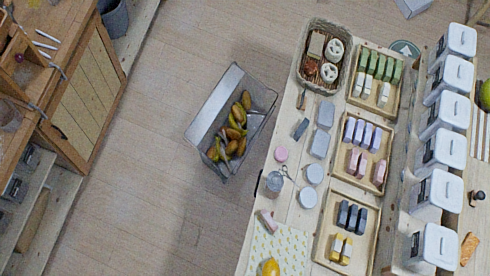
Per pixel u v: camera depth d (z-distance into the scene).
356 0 2.904
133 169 2.425
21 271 2.095
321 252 1.514
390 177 1.631
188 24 2.792
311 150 1.623
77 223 2.306
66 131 1.948
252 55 2.721
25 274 2.091
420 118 1.587
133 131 2.509
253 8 2.854
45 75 1.658
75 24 1.769
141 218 2.326
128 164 2.435
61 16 1.781
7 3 1.422
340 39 1.844
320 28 1.850
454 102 1.408
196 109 2.572
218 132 2.474
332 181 1.619
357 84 1.701
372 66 1.742
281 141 1.672
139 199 2.363
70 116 1.948
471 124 1.512
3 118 1.608
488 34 2.834
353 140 1.648
